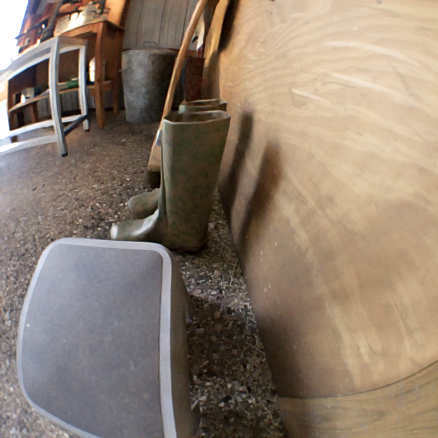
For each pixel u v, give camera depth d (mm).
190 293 439
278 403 257
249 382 296
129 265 230
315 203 230
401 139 107
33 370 82
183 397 147
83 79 850
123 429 81
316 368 192
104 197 636
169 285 222
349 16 101
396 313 106
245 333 381
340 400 129
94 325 161
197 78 800
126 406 106
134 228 481
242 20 423
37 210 512
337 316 179
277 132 315
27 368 78
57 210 538
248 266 457
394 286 115
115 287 202
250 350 352
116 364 138
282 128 298
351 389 123
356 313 153
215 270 500
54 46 387
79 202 590
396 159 116
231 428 213
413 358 67
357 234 164
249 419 231
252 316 415
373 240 144
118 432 75
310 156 235
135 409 106
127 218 582
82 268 208
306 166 245
